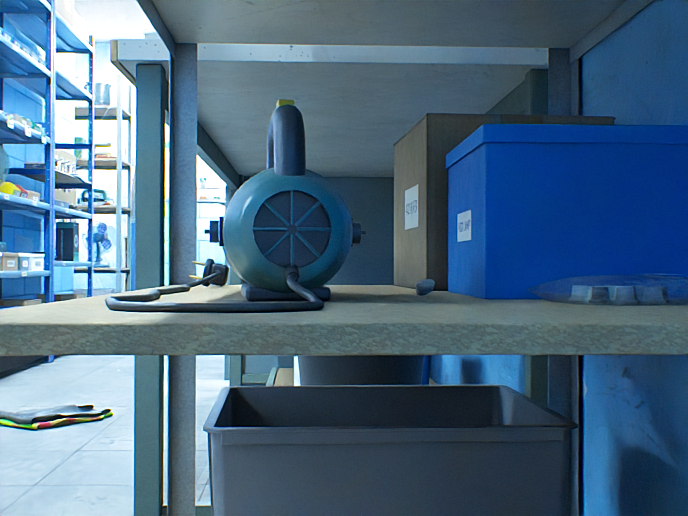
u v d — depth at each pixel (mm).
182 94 1335
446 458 957
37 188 5642
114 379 4121
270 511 946
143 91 1390
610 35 1206
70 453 2499
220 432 932
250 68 1427
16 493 2062
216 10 1160
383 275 3138
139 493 1383
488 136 776
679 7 982
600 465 1241
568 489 1353
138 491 1383
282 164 701
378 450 952
